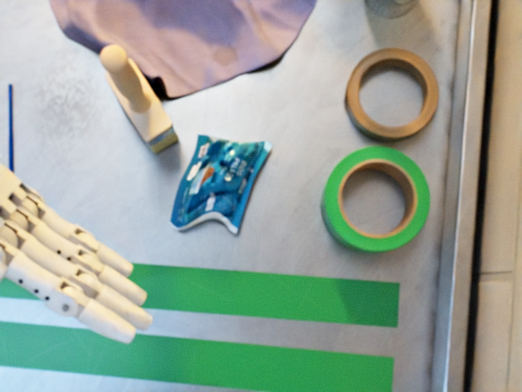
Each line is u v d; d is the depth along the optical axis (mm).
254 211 847
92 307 393
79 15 847
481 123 799
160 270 838
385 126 834
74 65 868
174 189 851
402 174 811
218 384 823
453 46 871
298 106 862
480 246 813
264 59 852
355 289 835
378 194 850
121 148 856
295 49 870
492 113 821
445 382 766
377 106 862
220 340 830
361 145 857
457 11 876
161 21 867
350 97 838
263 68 868
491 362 735
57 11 873
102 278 428
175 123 860
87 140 857
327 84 865
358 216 847
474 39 810
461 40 848
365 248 794
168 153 856
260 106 862
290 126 859
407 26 874
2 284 836
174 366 825
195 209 812
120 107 862
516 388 660
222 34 866
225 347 828
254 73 867
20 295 835
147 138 778
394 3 797
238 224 834
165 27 869
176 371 824
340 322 831
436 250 842
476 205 845
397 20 874
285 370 824
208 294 835
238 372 824
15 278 384
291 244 843
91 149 856
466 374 814
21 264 384
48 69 868
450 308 775
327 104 862
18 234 403
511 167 738
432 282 838
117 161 855
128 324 401
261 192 850
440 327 804
